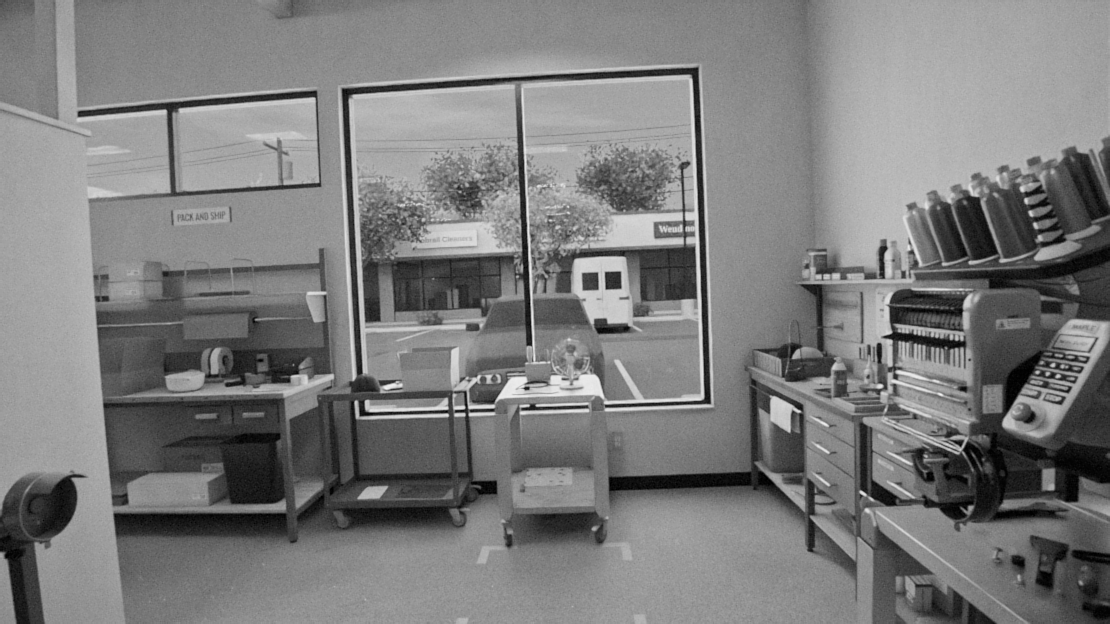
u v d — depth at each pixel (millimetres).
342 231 3890
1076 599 944
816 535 3046
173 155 3984
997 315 935
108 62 3904
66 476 1308
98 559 2067
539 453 3903
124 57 3898
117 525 3544
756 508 3461
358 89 3916
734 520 3305
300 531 3400
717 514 3404
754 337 3817
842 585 2527
